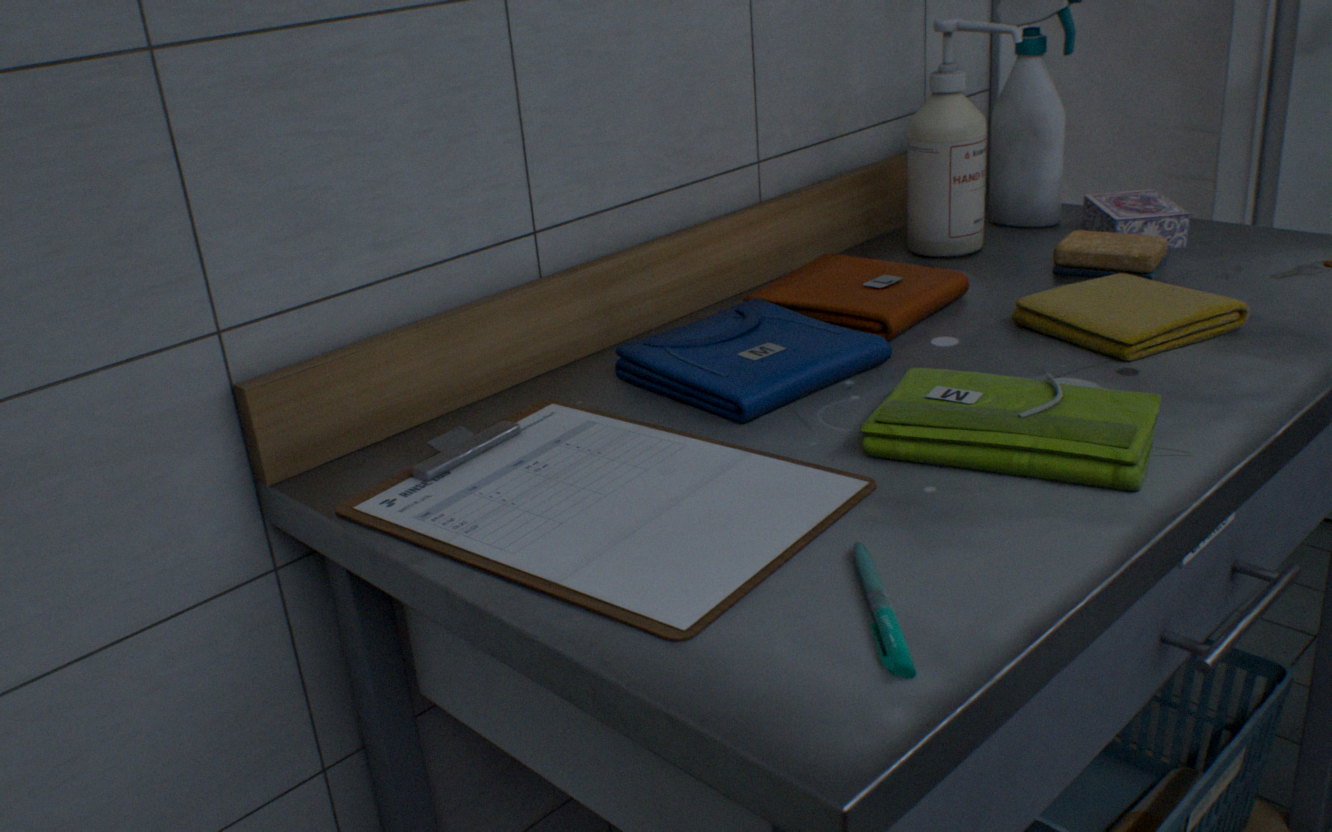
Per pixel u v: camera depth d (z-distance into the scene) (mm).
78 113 784
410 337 977
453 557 790
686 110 1164
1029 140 1330
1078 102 2846
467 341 1018
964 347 1055
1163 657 917
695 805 761
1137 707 903
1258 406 895
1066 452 802
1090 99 2822
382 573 821
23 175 770
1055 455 809
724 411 956
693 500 828
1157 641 900
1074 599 686
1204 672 867
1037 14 1287
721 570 741
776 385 954
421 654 981
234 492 924
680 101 1156
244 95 858
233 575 940
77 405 827
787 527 782
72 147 786
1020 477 826
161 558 895
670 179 1171
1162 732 1520
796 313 1097
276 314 914
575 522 814
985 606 687
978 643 656
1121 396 870
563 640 694
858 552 734
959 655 648
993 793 758
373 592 964
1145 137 2759
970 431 835
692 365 995
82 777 891
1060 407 857
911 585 714
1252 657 1410
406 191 968
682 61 1146
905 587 713
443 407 1016
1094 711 845
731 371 976
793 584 727
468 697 945
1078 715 826
